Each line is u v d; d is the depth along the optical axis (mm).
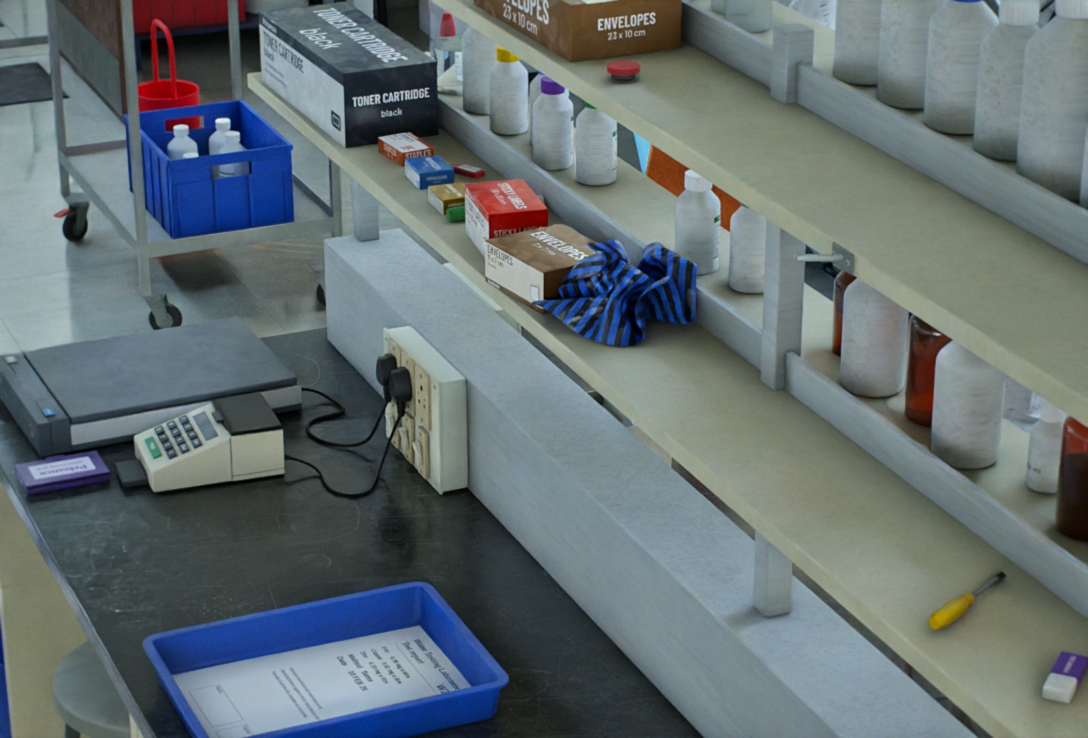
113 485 3305
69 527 3193
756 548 2637
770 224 2493
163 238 6017
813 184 2207
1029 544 2169
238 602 3011
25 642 3752
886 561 2201
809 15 3462
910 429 2456
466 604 3006
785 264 2493
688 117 2386
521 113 3302
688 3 2613
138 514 3227
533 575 3074
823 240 2095
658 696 2809
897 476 2358
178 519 3214
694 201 2810
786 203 2161
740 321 2612
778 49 2420
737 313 2626
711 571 2741
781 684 2530
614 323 2650
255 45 8354
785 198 2173
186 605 3004
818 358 2619
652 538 2813
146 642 2820
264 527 3193
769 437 2438
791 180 2217
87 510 3238
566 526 2997
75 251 6565
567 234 2817
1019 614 2113
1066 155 2144
